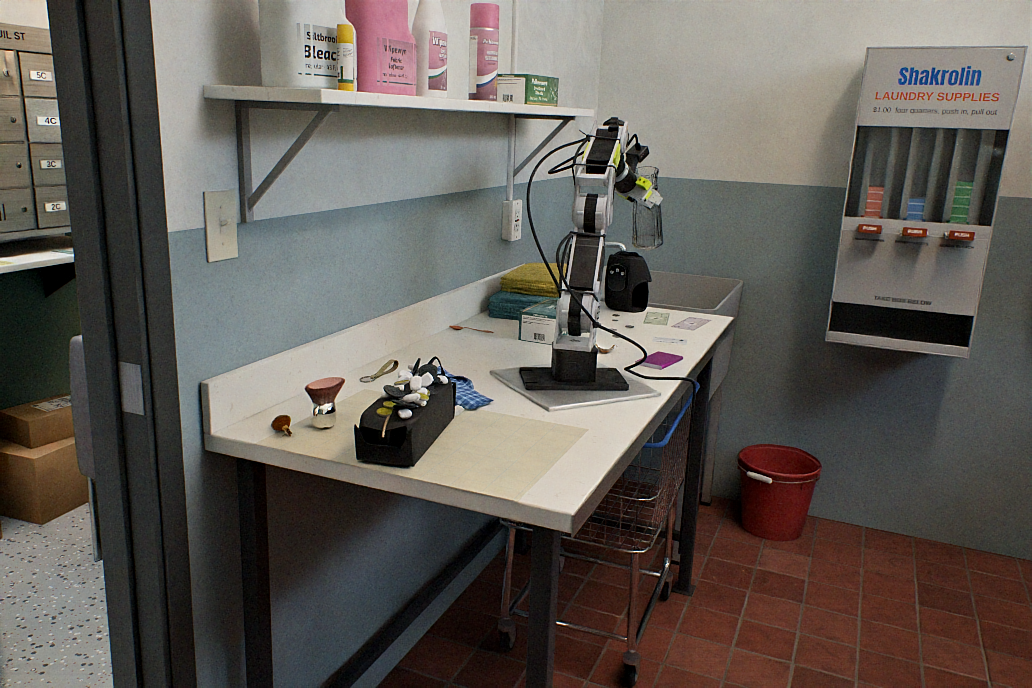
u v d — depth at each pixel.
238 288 1.461
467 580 2.581
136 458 1.338
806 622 2.477
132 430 1.328
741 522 3.079
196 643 1.487
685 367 1.909
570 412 1.587
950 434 2.905
